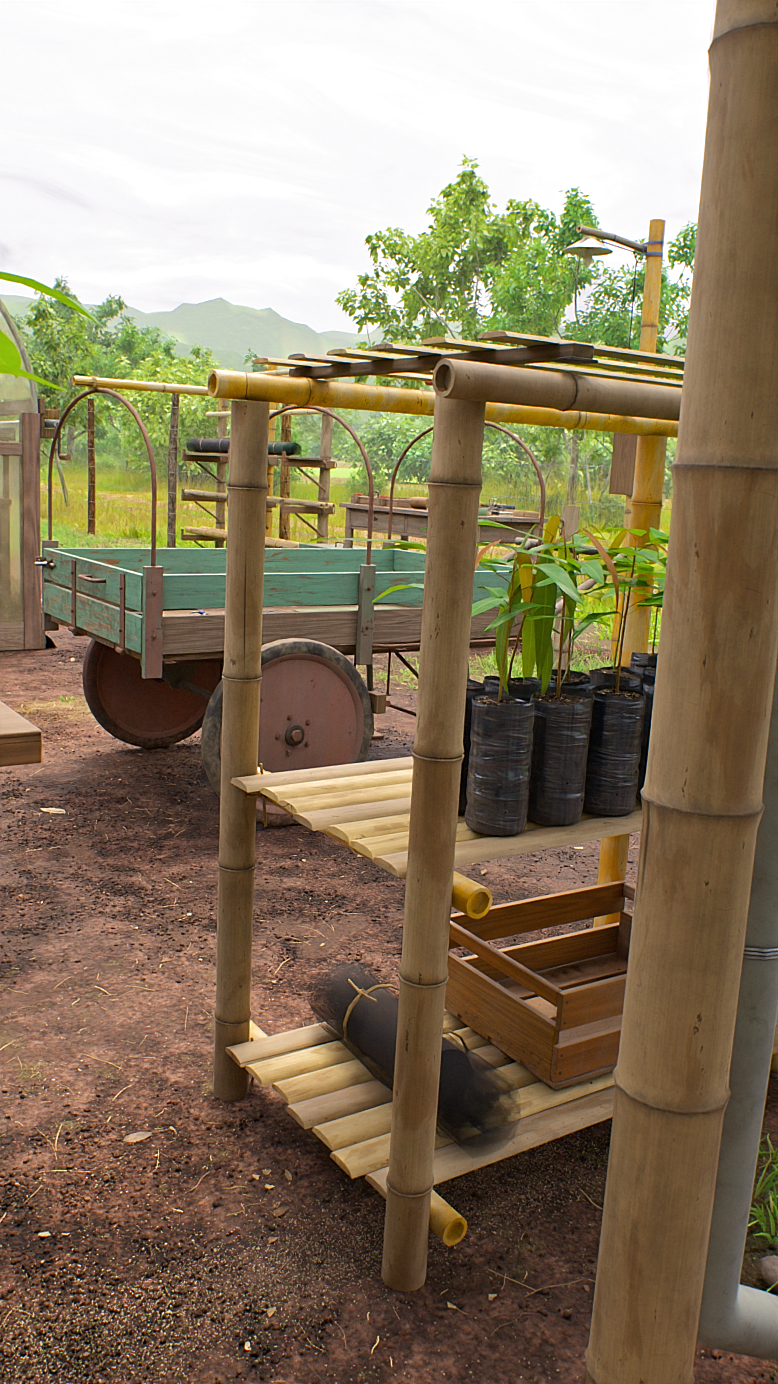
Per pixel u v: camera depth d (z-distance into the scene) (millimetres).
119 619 3172
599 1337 1117
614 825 1601
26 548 5938
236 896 1805
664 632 985
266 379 1674
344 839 1509
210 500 10946
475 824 1525
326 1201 1623
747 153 875
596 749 1620
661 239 6268
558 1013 1708
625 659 2223
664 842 997
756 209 879
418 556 4342
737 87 875
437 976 1370
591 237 6091
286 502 9532
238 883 1802
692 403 937
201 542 14191
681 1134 1033
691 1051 1016
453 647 1291
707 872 982
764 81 862
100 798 3491
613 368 1521
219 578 3140
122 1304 1398
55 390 18538
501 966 1825
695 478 935
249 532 1695
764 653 954
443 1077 1606
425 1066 1392
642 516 2163
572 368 1582
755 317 893
